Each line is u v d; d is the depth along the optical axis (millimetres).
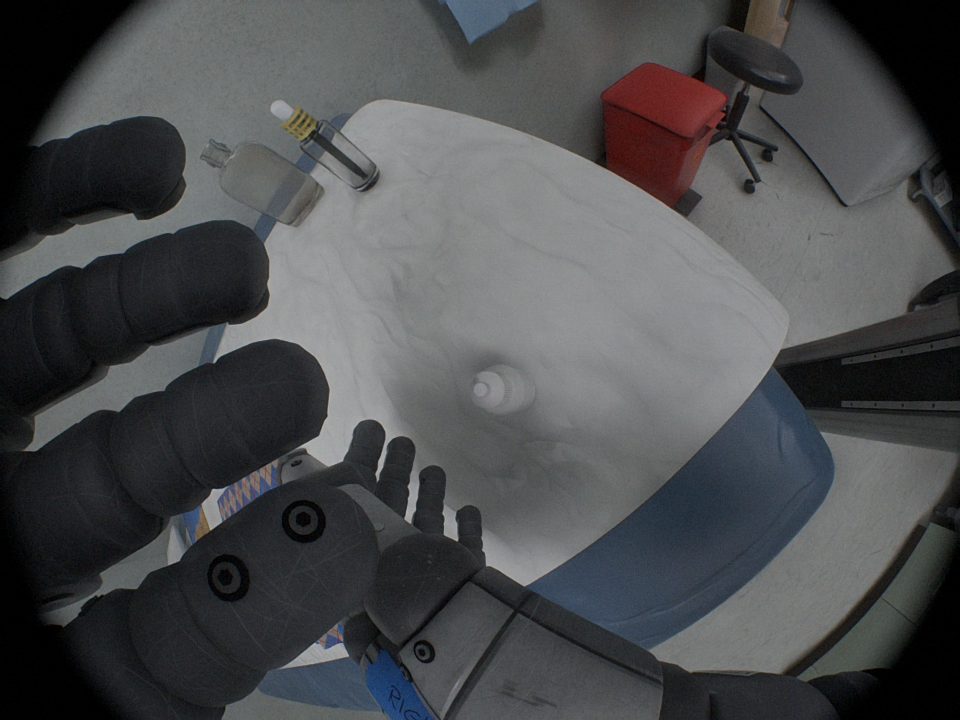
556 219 135
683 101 398
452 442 154
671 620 97
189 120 143
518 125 524
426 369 164
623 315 123
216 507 308
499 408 112
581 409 130
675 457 111
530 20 284
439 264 166
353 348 188
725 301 101
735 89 539
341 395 190
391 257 182
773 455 90
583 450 128
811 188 529
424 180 176
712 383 103
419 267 172
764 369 91
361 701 176
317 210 231
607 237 124
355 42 206
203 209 246
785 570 509
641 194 126
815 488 75
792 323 613
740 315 98
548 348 138
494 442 145
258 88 180
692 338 108
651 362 117
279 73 182
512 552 136
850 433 216
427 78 321
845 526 407
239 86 159
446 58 302
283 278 241
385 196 192
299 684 231
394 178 190
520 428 140
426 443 160
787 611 449
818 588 402
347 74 244
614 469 121
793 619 420
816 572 431
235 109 180
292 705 449
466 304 157
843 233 472
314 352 206
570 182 133
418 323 168
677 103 404
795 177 561
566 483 129
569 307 135
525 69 393
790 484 83
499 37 302
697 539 101
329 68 220
